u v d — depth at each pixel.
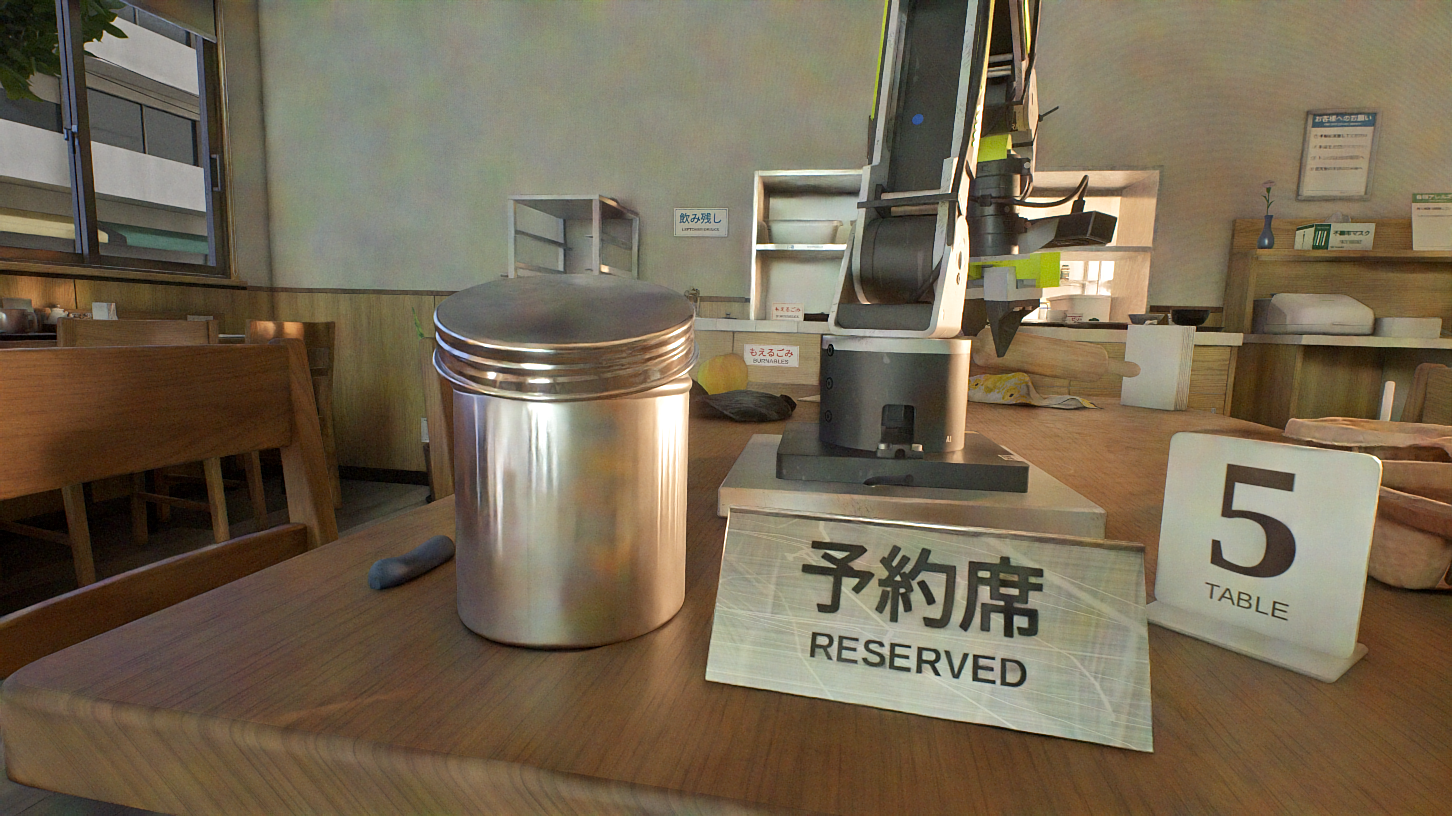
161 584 0.593
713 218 3.020
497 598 0.225
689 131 3.004
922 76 0.499
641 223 3.091
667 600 0.244
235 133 3.248
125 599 0.564
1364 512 0.222
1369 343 2.138
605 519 0.222
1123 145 2.690
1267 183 2.509
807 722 0.188
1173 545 0.268
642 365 0.213
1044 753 0.177
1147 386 1.063
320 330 2.832
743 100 2.945
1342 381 2.625
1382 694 0.212
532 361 0.201
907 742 0.180
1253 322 2.590
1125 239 2.819
